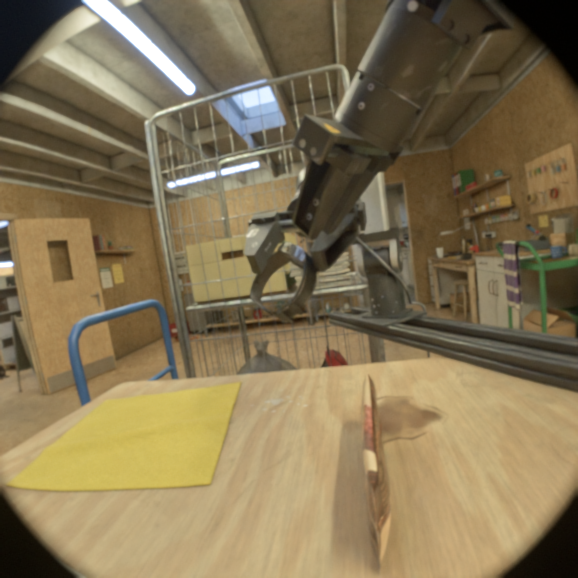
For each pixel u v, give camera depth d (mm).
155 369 3764
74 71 1721
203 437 367
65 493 276
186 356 1217
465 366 446
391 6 182
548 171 2455
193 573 185
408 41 178
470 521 191
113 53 1896
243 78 2561
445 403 356
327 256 323
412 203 4958
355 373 495
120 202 4990
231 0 1458
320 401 419
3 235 5614
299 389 468
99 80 1962
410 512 212
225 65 2330
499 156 3299
